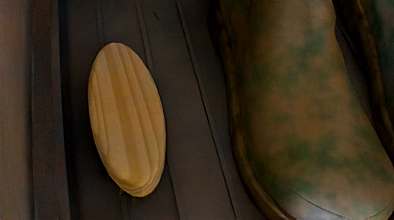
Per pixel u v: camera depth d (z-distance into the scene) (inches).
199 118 16.90
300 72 14.69
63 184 13.42
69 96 16.45
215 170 15.68
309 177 13.67
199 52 18.88
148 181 13.30
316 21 14.67
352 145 14.24
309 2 14.63
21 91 14.23
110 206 14.36
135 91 15.07
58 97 15.30
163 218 14.37
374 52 18.56
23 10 16.23
